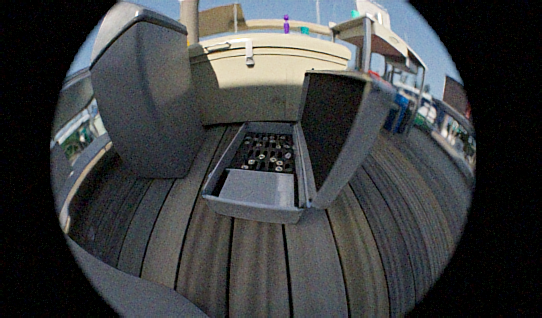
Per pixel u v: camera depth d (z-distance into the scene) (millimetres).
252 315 122
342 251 229
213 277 194
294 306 137
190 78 452
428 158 485
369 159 517
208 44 446
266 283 190
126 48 103
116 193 338
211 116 750
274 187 342
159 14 110
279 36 446
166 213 321
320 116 300
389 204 302
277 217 286
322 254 235
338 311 97
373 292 100
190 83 461
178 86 369
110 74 123
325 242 259
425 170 387
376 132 113
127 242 192
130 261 146
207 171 502
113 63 107
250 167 440
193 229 293
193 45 440
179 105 396
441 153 542
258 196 320
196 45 442
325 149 252
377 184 387
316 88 342
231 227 315
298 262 228
